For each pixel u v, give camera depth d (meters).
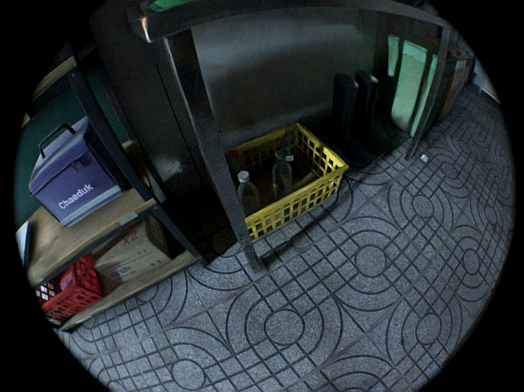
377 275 0.728
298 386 0.519
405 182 0.963
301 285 0.747
